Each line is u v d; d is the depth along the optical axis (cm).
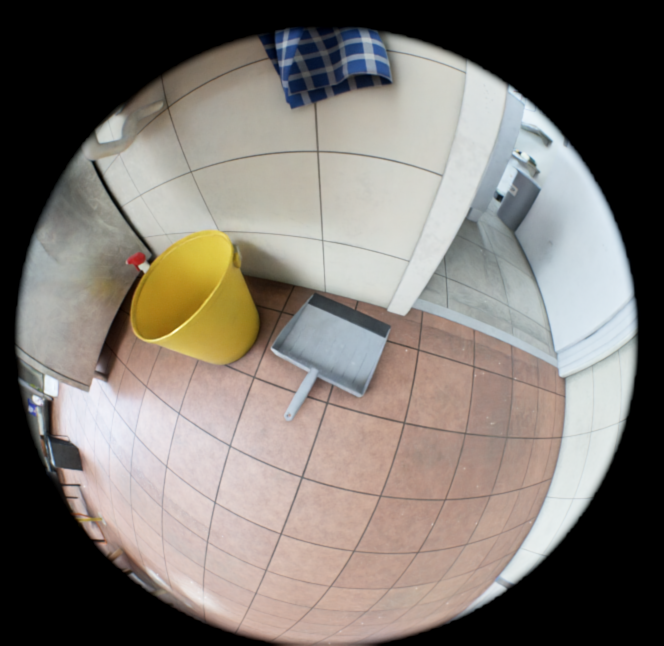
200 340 31.9
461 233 71.1
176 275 40.4
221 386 47.4
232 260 31.0
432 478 36.4
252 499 35.6
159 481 34.2
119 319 58.5
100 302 38.1
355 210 29.8
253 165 24.2
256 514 33.8
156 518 26.8
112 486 26.6
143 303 31.8
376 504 34.9
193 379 48.0
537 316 53.4
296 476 38.6
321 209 31.6
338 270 46.9
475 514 28.6
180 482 35.4
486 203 62.7
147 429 41.0
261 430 43.1
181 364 49.8
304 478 38.4
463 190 17.9
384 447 40.9
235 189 29.8
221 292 29.8
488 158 11.0
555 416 35.4
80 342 29.7
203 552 24.3
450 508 31.6
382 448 40.8
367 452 40.6
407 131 13.7
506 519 23.3
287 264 50.3
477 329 51.5
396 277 42.3
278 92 10.3
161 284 37.1
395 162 19.1
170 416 43.4
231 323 36.9
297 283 57.6
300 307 55.8
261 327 53.7
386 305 53.8
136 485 31.1
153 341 24.7
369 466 39.2
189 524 29.1
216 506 33.7
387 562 25.6
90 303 32.9
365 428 42.9
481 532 24.2
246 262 54.2
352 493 36.6
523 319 52.9
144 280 31.8
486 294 57.2
